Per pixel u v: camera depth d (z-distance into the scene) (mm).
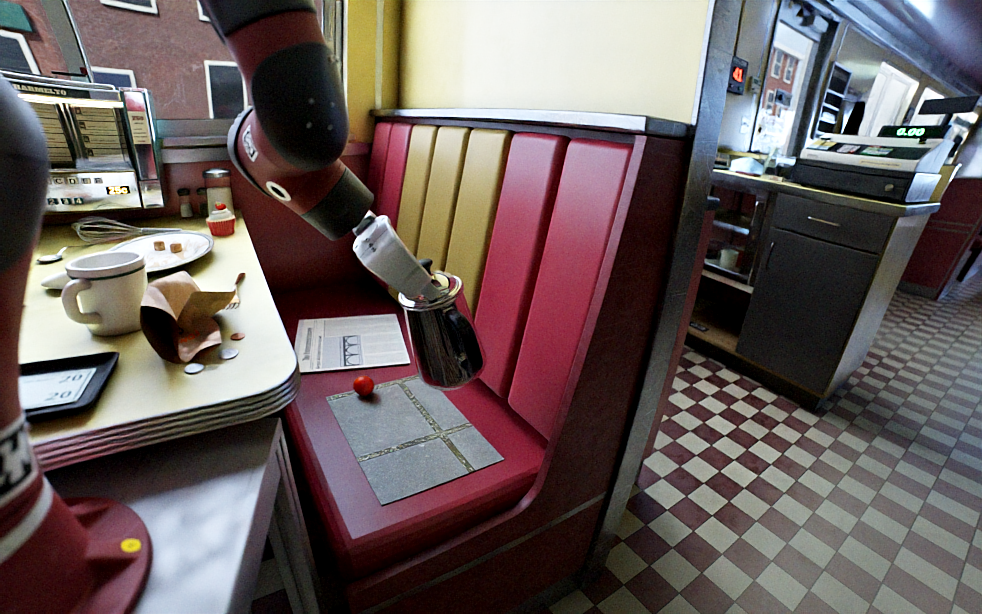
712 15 515
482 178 876
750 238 1820
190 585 290
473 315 925
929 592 992
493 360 854
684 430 1590
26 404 366
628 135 609
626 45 643
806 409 1732
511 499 714
